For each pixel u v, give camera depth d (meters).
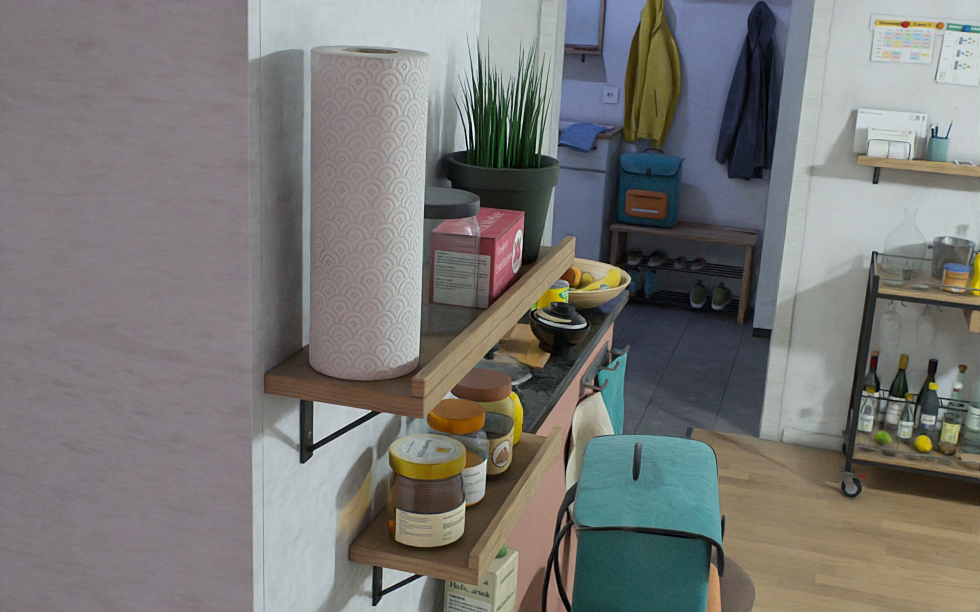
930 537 4.089
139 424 0.991
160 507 1.008
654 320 6.356
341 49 0.929
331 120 0.909
